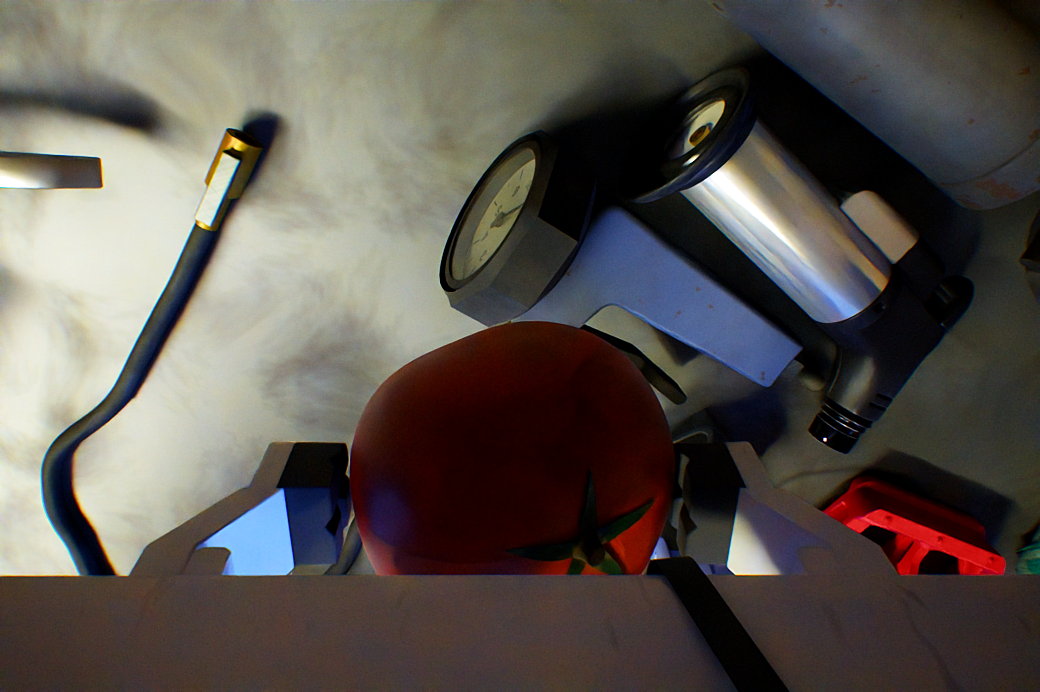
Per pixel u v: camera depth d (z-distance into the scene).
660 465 0.142
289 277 0.352
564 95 0.324
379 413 0.140
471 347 0.144
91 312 0.357
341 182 0.336
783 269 0.312
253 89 0.322
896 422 0.382
